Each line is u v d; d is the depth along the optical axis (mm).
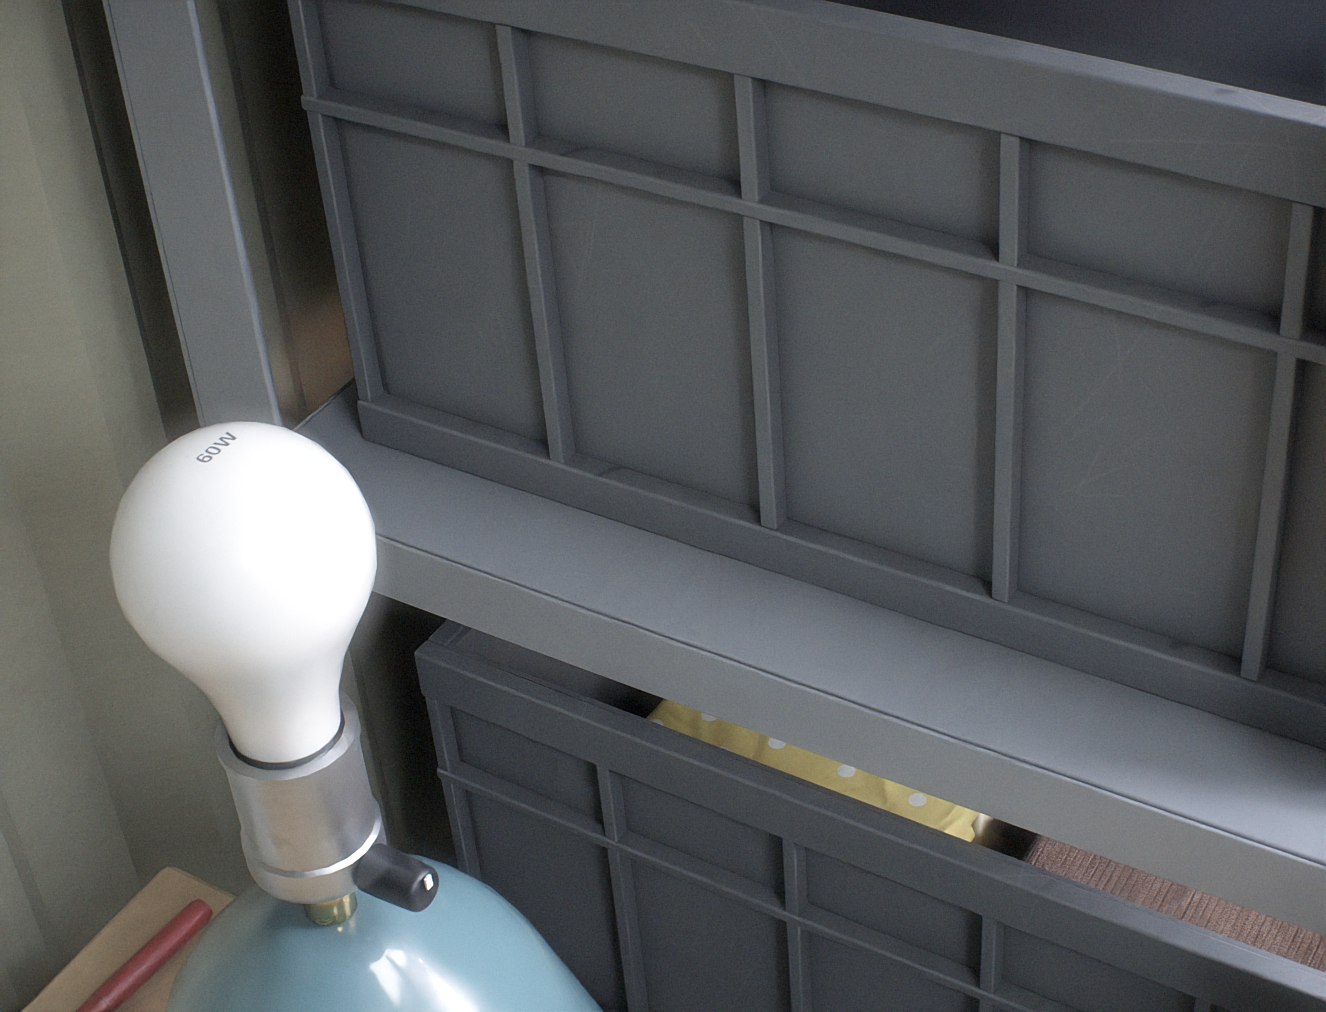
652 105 685
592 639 763
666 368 748
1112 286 628
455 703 916
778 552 757
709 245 706
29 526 835
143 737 908
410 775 1124
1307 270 589
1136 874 902
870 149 652
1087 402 664
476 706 909
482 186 744
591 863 947
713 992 954
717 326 725
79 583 855
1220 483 655
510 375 790
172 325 875
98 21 792
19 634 848
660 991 976
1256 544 650
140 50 707
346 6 728
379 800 1097
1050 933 798
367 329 811
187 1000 598
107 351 805
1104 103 591
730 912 913
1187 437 652
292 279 932
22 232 762
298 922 585
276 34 877
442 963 586
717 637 742
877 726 712
